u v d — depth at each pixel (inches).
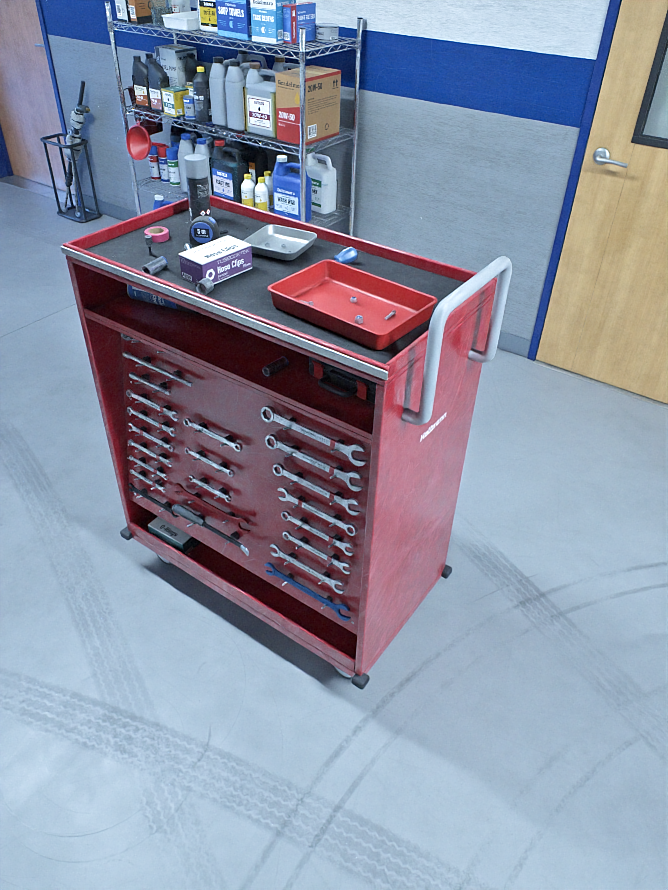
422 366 54.67
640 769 72.37
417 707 77.35
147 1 130.55
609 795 70.19
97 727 74.65
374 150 134.17
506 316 135.48
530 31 108.00
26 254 170.64
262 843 65.89
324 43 129.11
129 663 80.93
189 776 70.73
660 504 104.52
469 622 86.63
